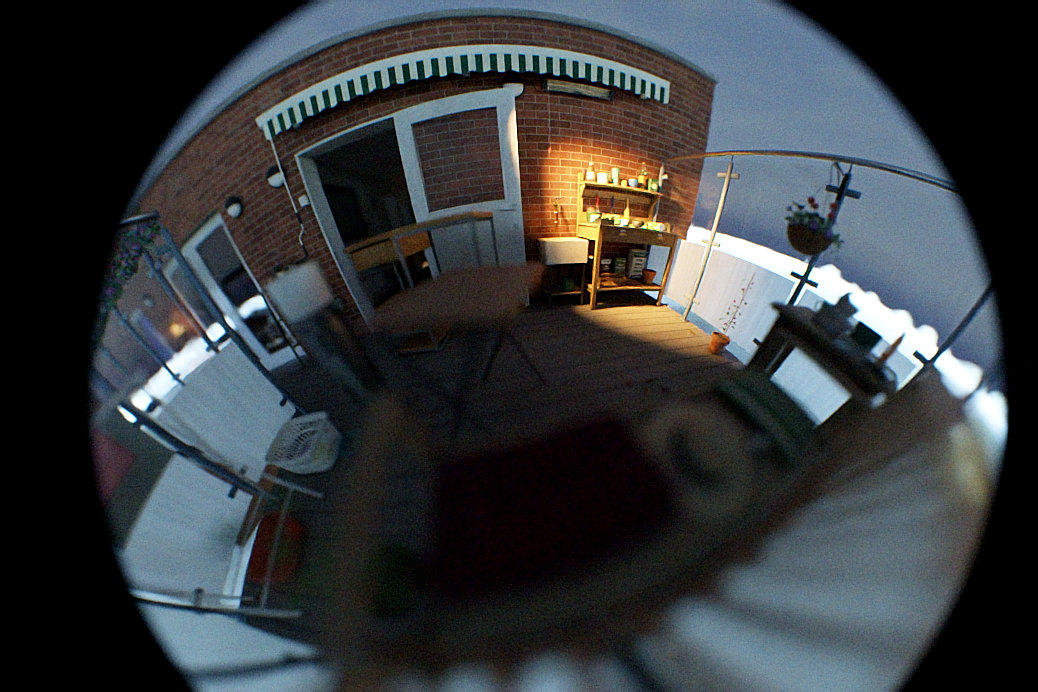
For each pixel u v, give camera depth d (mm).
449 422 1112
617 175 1401
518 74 680
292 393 1359
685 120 1012
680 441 453
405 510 765
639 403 618
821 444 460
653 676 163
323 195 994
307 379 1502
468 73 593
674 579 563
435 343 1550
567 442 445
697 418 437
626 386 1277
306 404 1242
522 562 268
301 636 285
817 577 88
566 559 275
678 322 1942
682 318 1982
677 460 450
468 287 591
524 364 1455
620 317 1974
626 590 308
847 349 398
